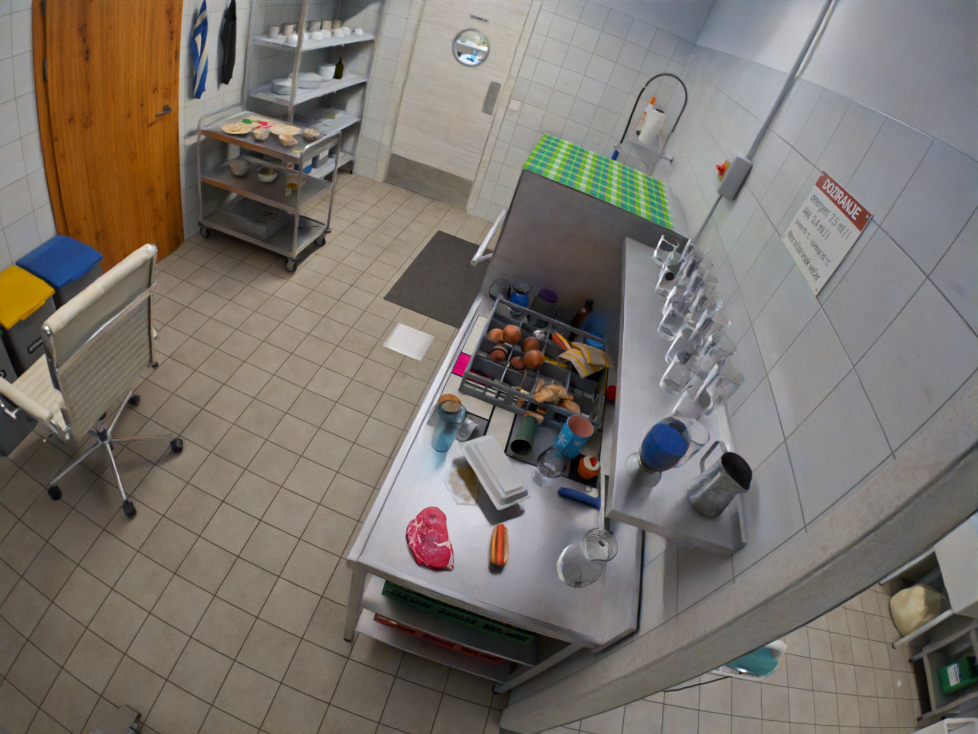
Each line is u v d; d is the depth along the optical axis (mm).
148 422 2121
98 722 1154
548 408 1672
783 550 707
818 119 1084
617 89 3665
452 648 1646
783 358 960
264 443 2281
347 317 3118
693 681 1980
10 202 1619
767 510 820
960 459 440
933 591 2332
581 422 1648
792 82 1307
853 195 852
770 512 808
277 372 2621
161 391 2271
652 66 3480
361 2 3600
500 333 1891
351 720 1524
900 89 748
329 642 1720
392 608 1439
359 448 2443
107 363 1441
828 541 614
